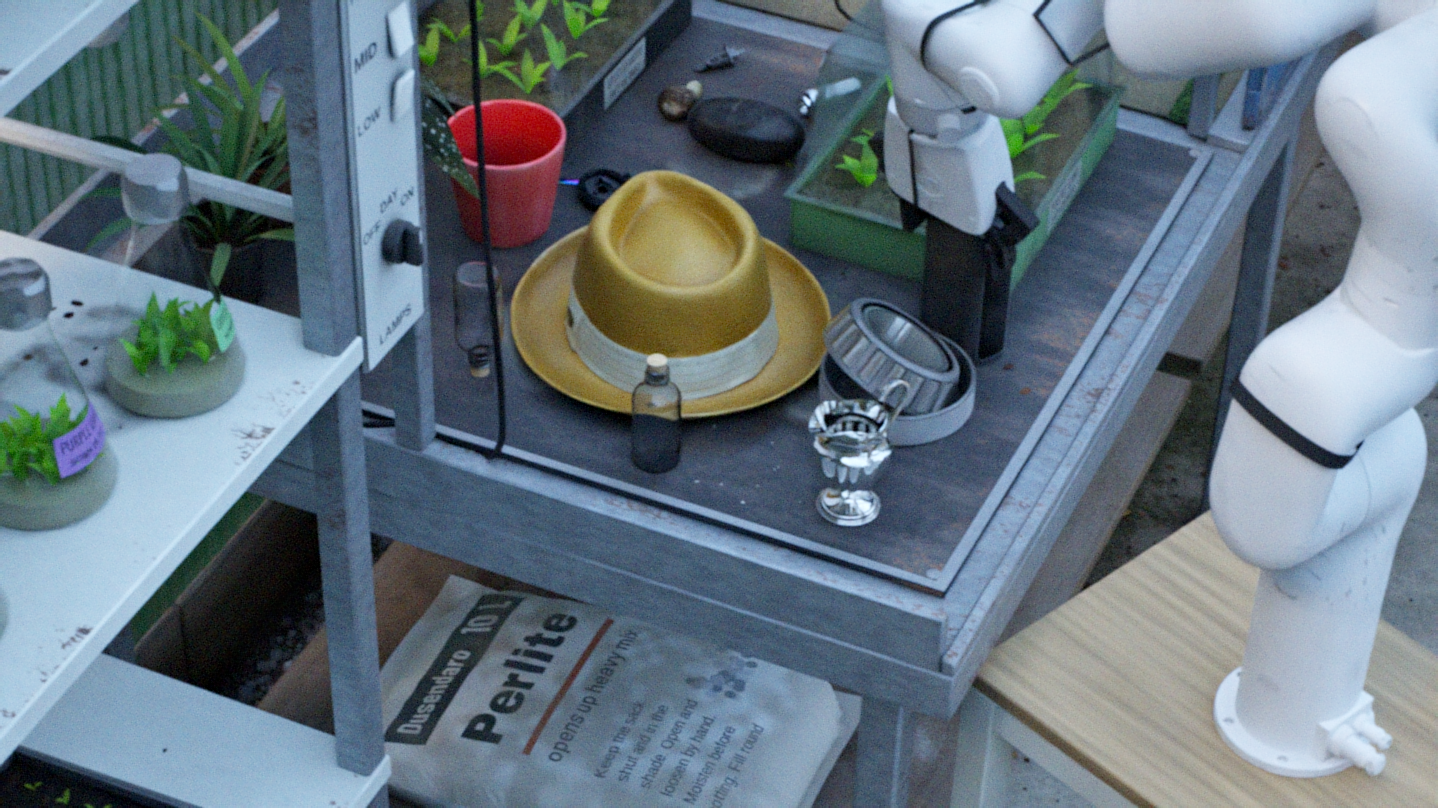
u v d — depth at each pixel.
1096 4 2.227
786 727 2.951
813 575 2.282
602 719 2.939
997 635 2.373
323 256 2.096
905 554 2.370
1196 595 2.463
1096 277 2.640
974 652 2.317
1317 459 2.029
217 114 2.595
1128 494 3.339
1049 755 2.370
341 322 2.141
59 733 2.478
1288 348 2.020
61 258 2.241
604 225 2.485
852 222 2.618
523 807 2.906
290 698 3.086
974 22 2.207
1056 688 2.381
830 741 2.994
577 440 2.466
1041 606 3.202
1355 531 2.184
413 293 2.228
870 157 2.646
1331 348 2.011
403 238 2.154
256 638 3.484
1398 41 1.948
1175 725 2.353
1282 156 3.242
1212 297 3.605
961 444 2.469
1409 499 2.169
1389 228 1.964
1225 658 2.409
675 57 2.888
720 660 3.003
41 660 1.926
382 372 2.527
